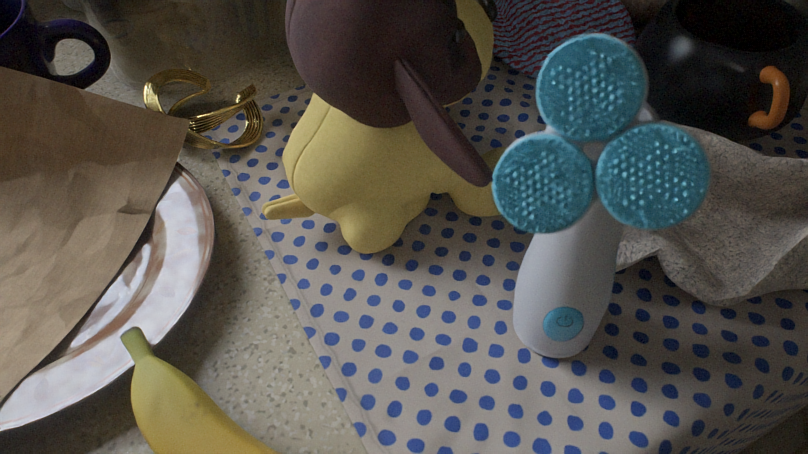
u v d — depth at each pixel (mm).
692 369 306
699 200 181
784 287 330
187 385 275
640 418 289
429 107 268
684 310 330
